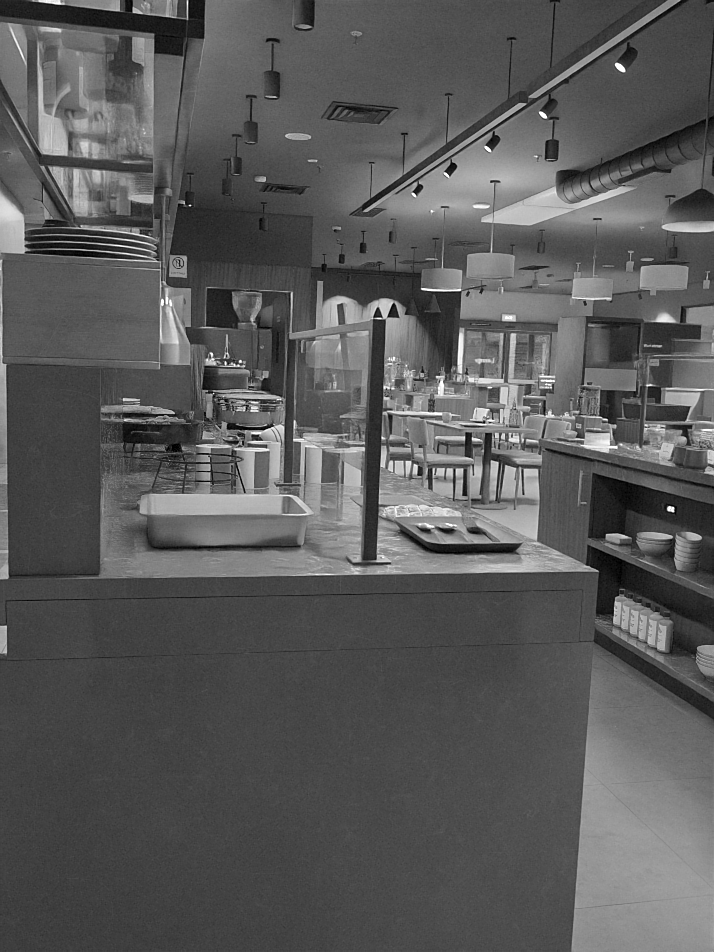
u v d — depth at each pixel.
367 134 6.920
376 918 1.625
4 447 10.338
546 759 1.657
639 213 9.873
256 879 1.566
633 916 2.157
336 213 10.618
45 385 1.407
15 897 1.480
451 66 5.287
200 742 1.513
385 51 5.075
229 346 5.957
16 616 1.423
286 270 10.912
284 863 1.573
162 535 1.677
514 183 8.533
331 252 14.373
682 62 5.074
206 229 10.653
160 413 3.343
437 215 10.494
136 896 1.524
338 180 8.700
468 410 11.949
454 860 1.644
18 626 1.426
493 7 4.402
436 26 4.675
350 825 1.591
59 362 1.435
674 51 4.907
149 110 6.475
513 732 1.636
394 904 1.629
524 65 5.222
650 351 16.436
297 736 1.548
